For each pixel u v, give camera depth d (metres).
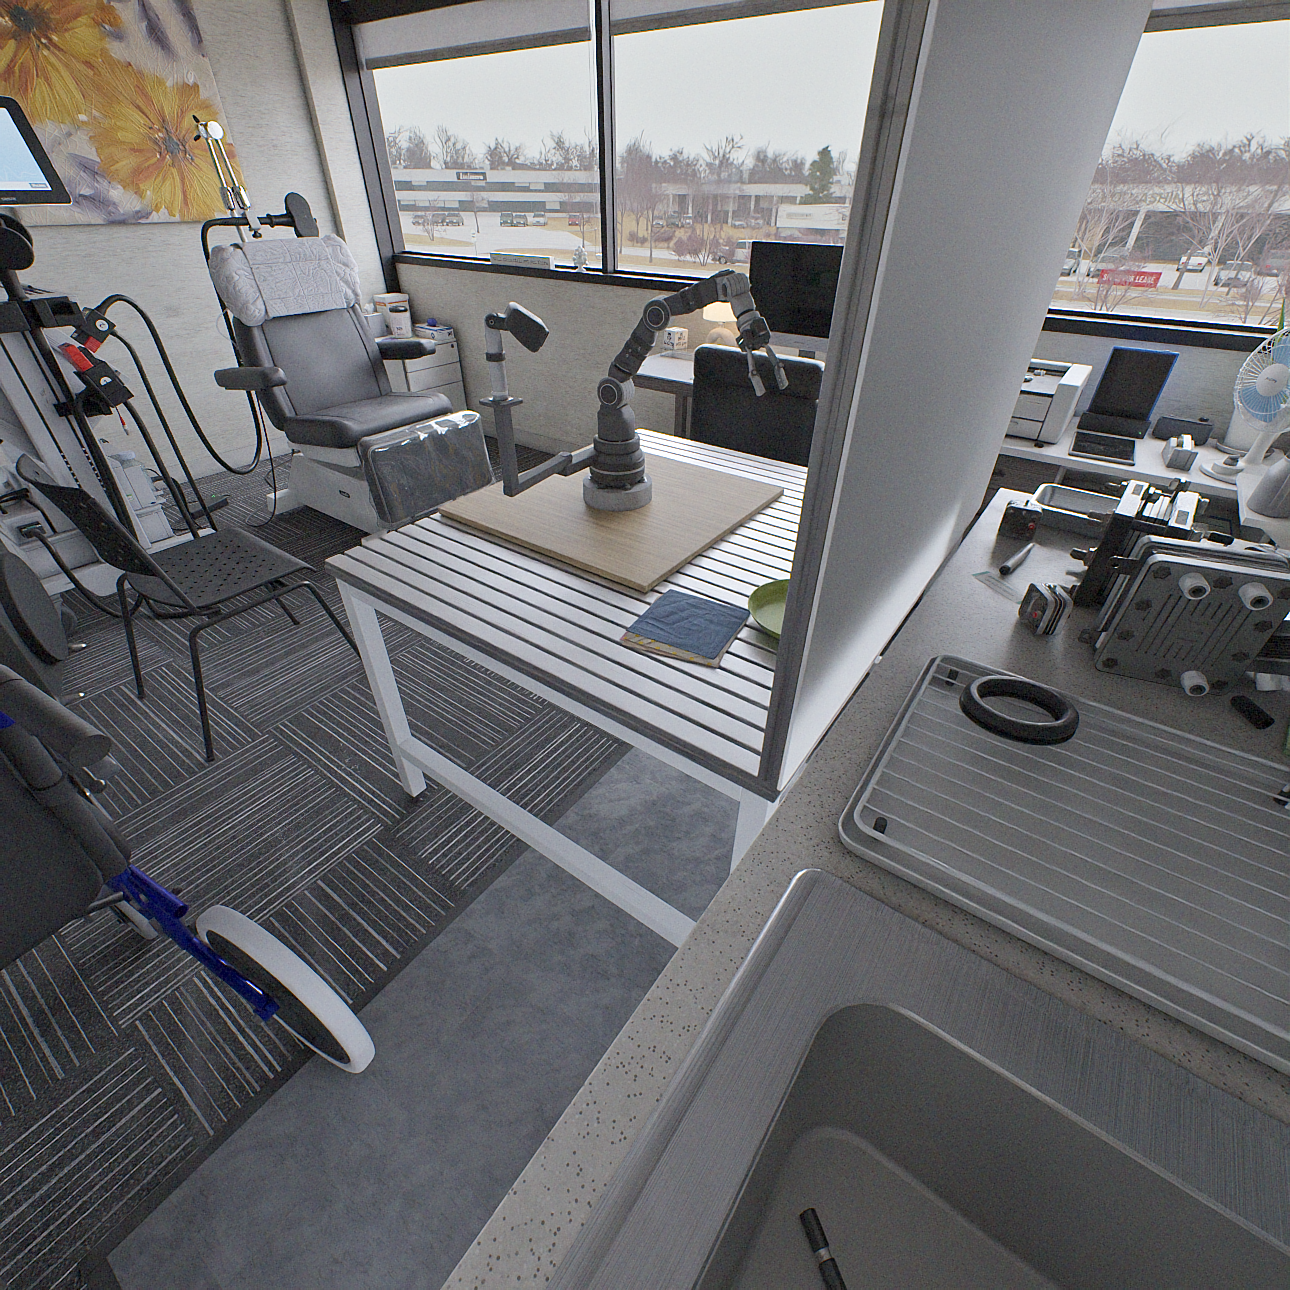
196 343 3.388
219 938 1.114
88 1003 1.298
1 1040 1.240
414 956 1.380
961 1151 0.467
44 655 1.983
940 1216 0.497
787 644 0.699
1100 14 0.759
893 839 0.522
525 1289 0.328
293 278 2.675
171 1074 1.196
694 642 1.081
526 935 1.421
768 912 0.501
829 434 0.565
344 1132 1.122
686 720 0.941
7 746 0.743
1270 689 0.716
